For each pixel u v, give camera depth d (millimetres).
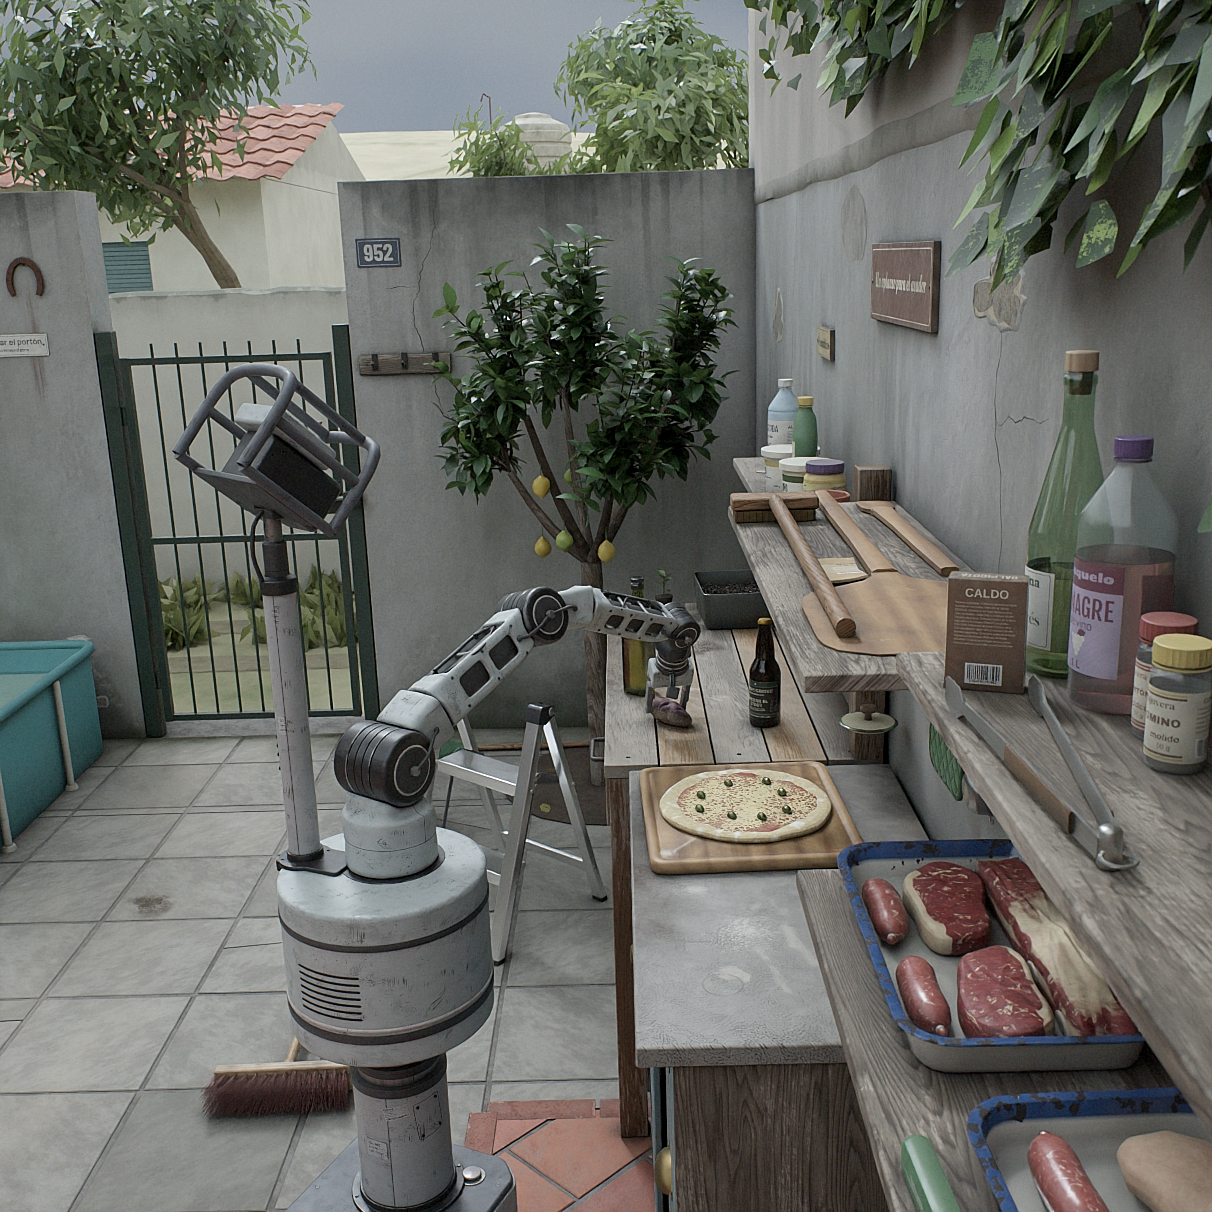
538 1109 2847
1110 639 1145
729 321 4049
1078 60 1209
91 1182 2672
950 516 1997
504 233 4672
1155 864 884
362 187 4634
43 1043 3154
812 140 3247
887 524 2152
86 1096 2945
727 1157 1658
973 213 1822
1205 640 1022
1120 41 1263
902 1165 1020
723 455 4876
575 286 4073
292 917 2015
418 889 2044
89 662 4927
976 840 1499
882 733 2505
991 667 1226
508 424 3939
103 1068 3047
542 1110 2843
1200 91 865
